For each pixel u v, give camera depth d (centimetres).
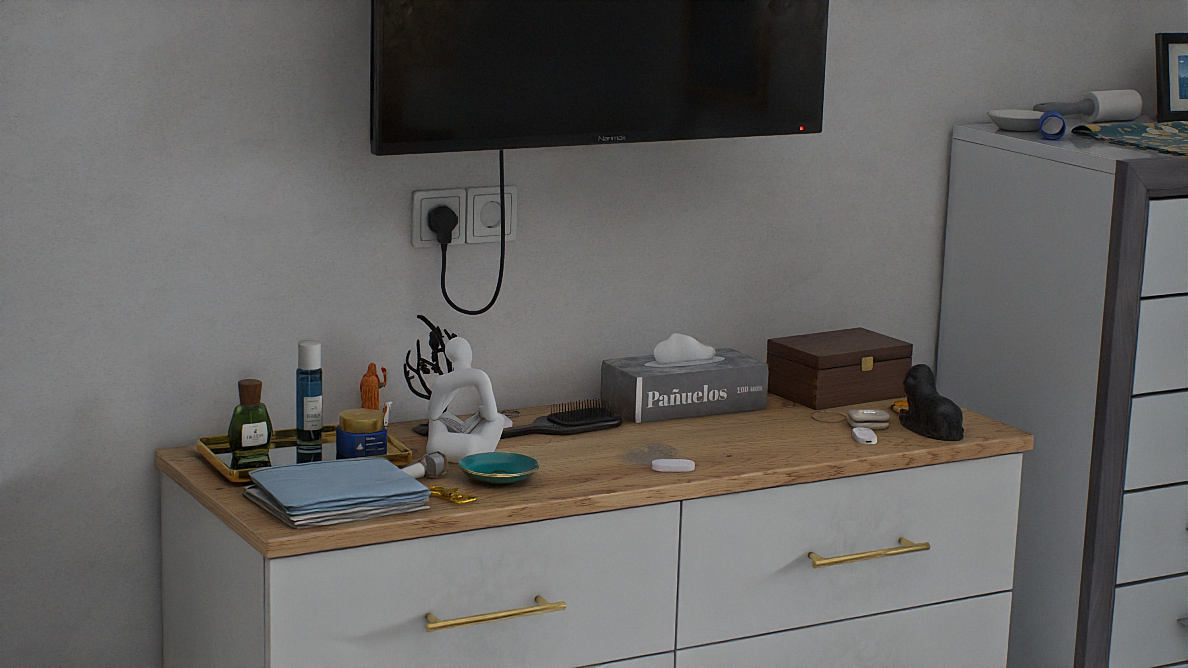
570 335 341.2
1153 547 353.0
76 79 295.5
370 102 297.3
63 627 311.2
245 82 307.0
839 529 319.2
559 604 293.4
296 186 314.0
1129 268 336.2
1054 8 373.6
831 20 352.2
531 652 298.0
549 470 306.5
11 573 305.8
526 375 339.0
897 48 359.6
